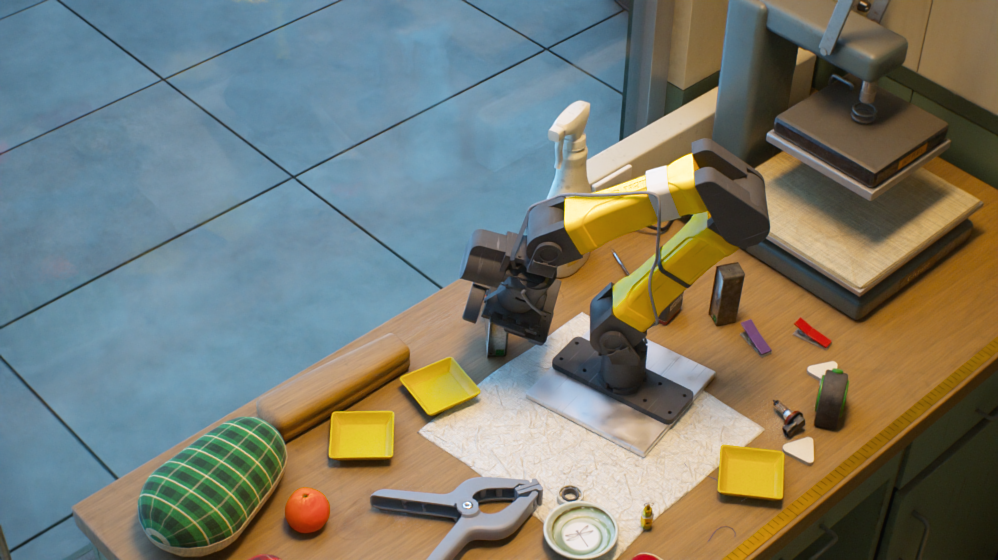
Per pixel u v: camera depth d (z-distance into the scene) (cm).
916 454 234.3
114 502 207.4
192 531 195.7
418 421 219.4
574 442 216.8
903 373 227.9
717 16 258.4
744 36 238.8
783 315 236.8
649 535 204.8
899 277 238.3
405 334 232.4
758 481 211.3
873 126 234.6
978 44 252.6
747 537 204.8
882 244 237.7
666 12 253.9
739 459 214.1
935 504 251.1
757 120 248.6
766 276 243.3
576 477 212.1
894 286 238.1
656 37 255.6
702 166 200.4
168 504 196.7
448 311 236.3
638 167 251.9
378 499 207.0
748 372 227.6
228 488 199.3
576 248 203.6
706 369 226.4
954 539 270.0
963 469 252.0
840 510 223.2
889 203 245.2
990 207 257.1
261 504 203.3
